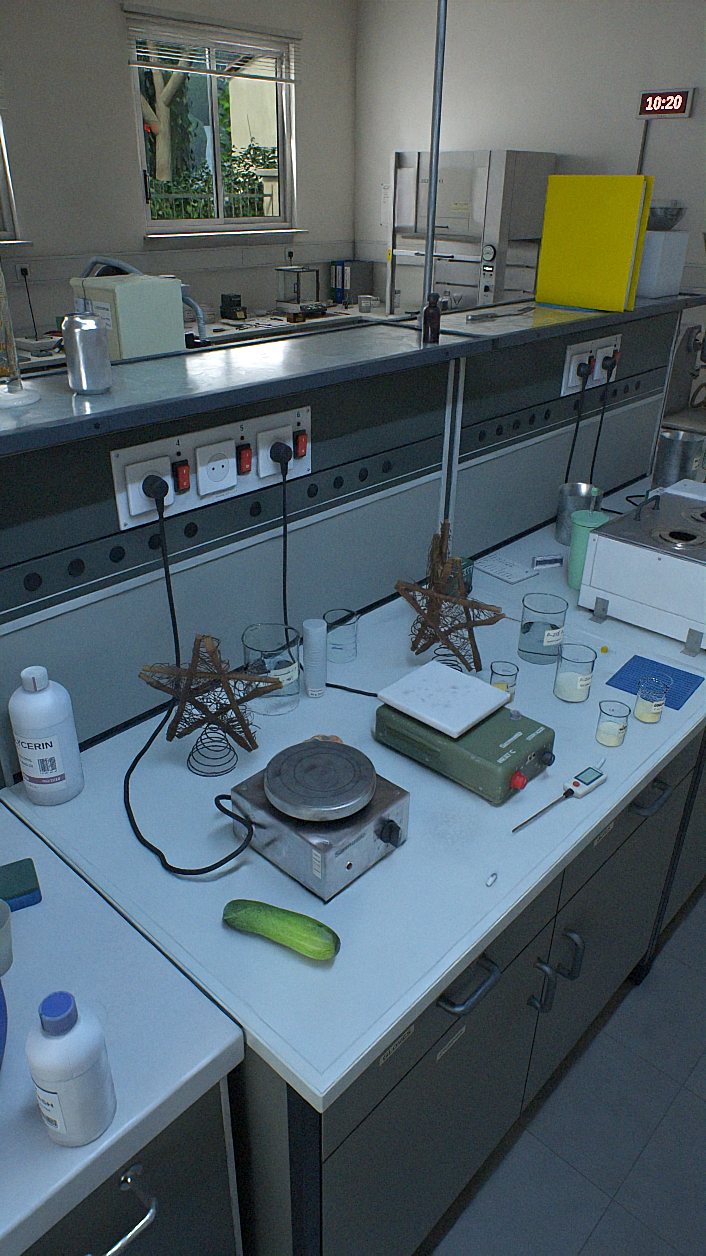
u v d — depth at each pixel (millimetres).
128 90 5206
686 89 4919
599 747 1502
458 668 1740
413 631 1881
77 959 1082
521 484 2294
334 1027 999
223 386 1370
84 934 1118
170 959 1083
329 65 6233
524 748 1366
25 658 1334
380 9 6117
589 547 1902
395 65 6186
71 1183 851
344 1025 1002
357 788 1190
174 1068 951
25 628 1316
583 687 1609
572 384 2279
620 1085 1888
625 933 1833
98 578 1381
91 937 1114
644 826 1651
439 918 1149
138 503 1371
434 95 1702
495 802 1345
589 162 5472
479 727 1417
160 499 1368
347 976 1064
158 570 1465
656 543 1822
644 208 2106
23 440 1105
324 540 1770
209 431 1440
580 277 2239
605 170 5420
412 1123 1249
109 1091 877
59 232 5187
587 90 5330
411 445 1873
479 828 1310
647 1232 1623
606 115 5303
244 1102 1159
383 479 1842
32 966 1072
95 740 1499
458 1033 1263
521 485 2296
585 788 1375
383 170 6563
